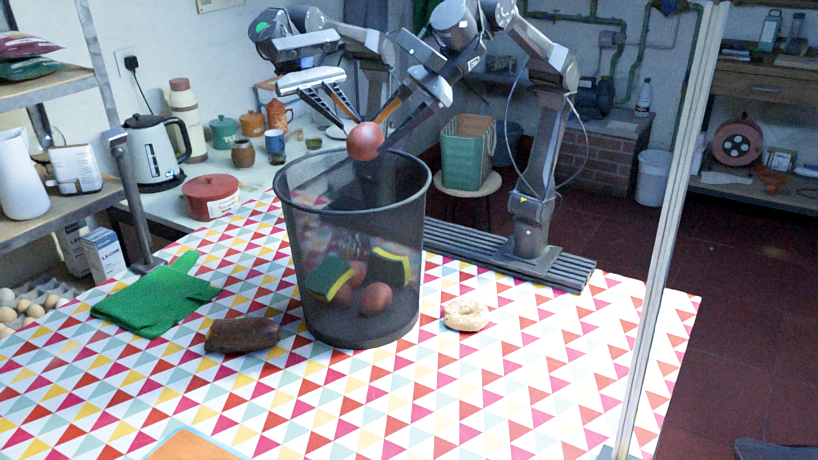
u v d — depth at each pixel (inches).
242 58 98.75
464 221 134.27
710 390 89.83
